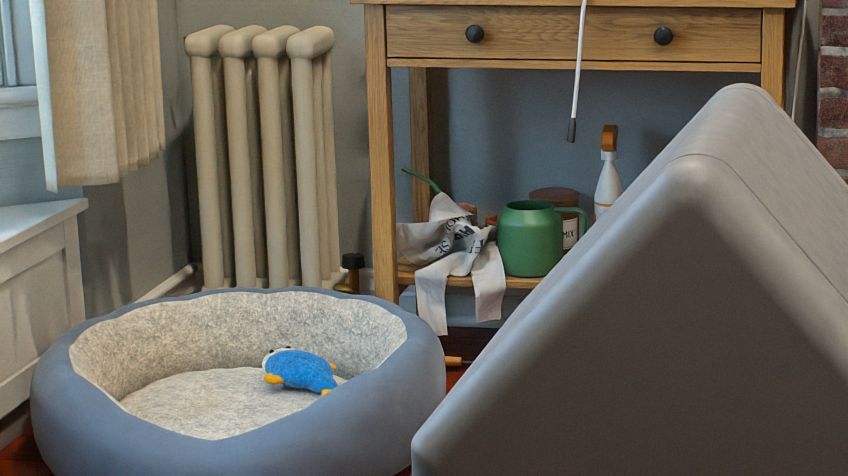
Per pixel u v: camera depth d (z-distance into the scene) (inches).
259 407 107.36
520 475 40.41
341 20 131.88
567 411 39.73
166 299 117.01
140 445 96.80
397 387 101.93
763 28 111.45
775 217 39.35
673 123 129.72
